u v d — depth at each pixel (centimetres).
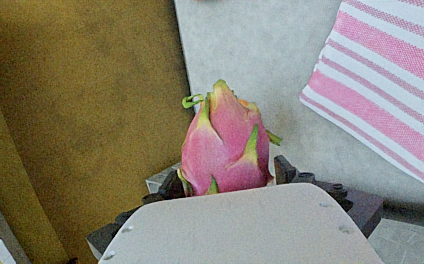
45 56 79.8
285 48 23.4
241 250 6.0
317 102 21.2
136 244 7.2
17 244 68.7
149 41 124.7
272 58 24.7
